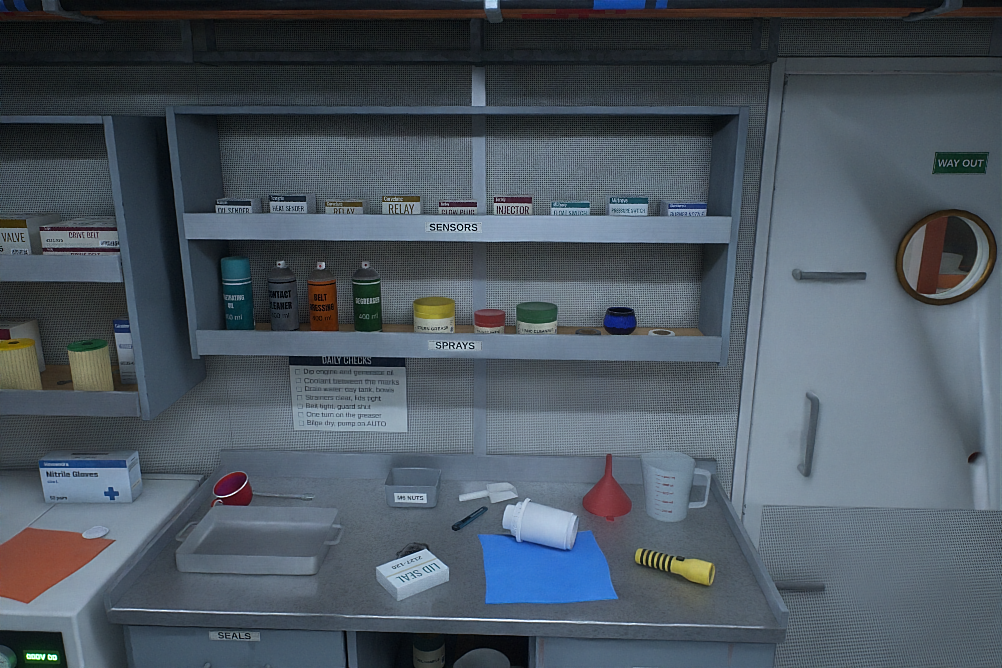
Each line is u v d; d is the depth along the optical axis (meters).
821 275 1.782
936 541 1.990
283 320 1.769
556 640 1.448
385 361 1.919
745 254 1.815
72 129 1.803
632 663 1.454
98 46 1.750
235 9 1.063
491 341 1.657
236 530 1.735
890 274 1.813
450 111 1.544
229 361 1.942
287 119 1.776
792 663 2.107
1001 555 1.993
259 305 1.899
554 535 1.628
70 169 1.828
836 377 1.887
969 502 1.961
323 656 1.479
